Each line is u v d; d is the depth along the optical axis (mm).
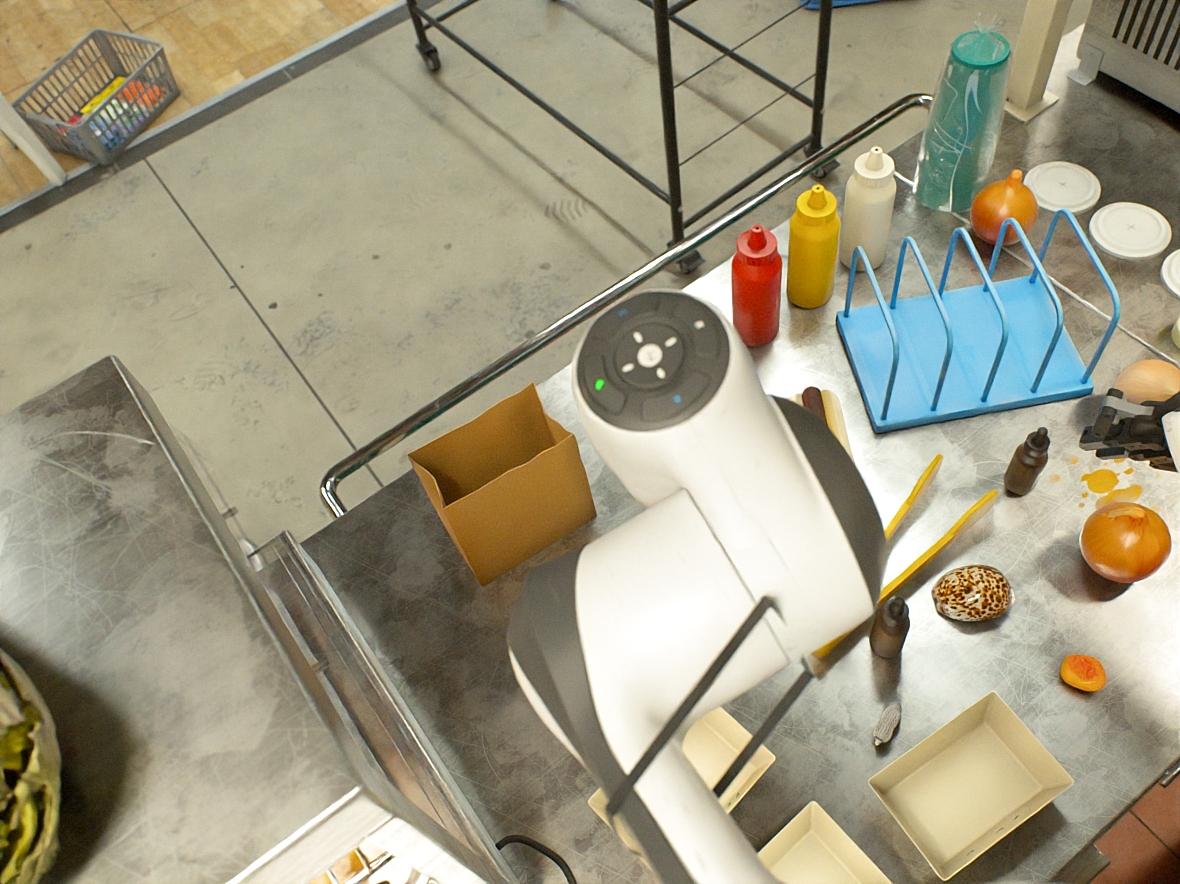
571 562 452
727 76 2913
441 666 1033
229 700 483
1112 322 1020
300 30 3294
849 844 865
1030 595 1001
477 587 1078
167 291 2694
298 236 2753
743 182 2475
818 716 960
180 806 457
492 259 2618
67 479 568
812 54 2922
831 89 2829
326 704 502
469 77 3052
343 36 3244
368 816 474
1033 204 1197
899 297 1228
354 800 453
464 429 1001
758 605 411
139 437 579
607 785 394
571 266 2572
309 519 2241
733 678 432
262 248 2743
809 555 418
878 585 436
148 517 547
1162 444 822
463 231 2688
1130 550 941
